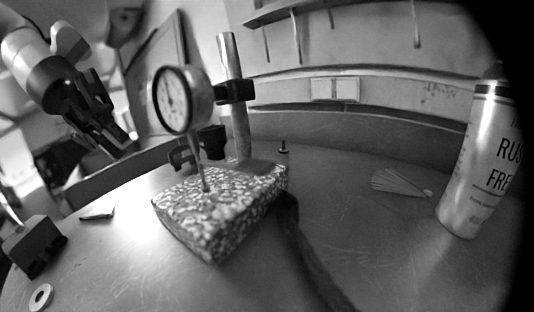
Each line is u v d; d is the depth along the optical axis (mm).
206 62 487
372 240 109
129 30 564
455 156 107
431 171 154
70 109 133
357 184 186
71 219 263
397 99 168
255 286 109
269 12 211
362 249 106
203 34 420
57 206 2963
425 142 153
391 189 154
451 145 109
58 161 2797
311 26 212
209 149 350
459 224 56
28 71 84
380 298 67
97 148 2611
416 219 102
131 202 274
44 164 2701
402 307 53
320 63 253
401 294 60
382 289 71
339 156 278
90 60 5176
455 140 99
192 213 142
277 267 119
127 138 175
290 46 273
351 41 179
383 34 126
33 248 138
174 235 178
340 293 68
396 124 189
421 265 66
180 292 115
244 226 145
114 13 445
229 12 301
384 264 85
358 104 256
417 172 166
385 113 219
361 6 118
